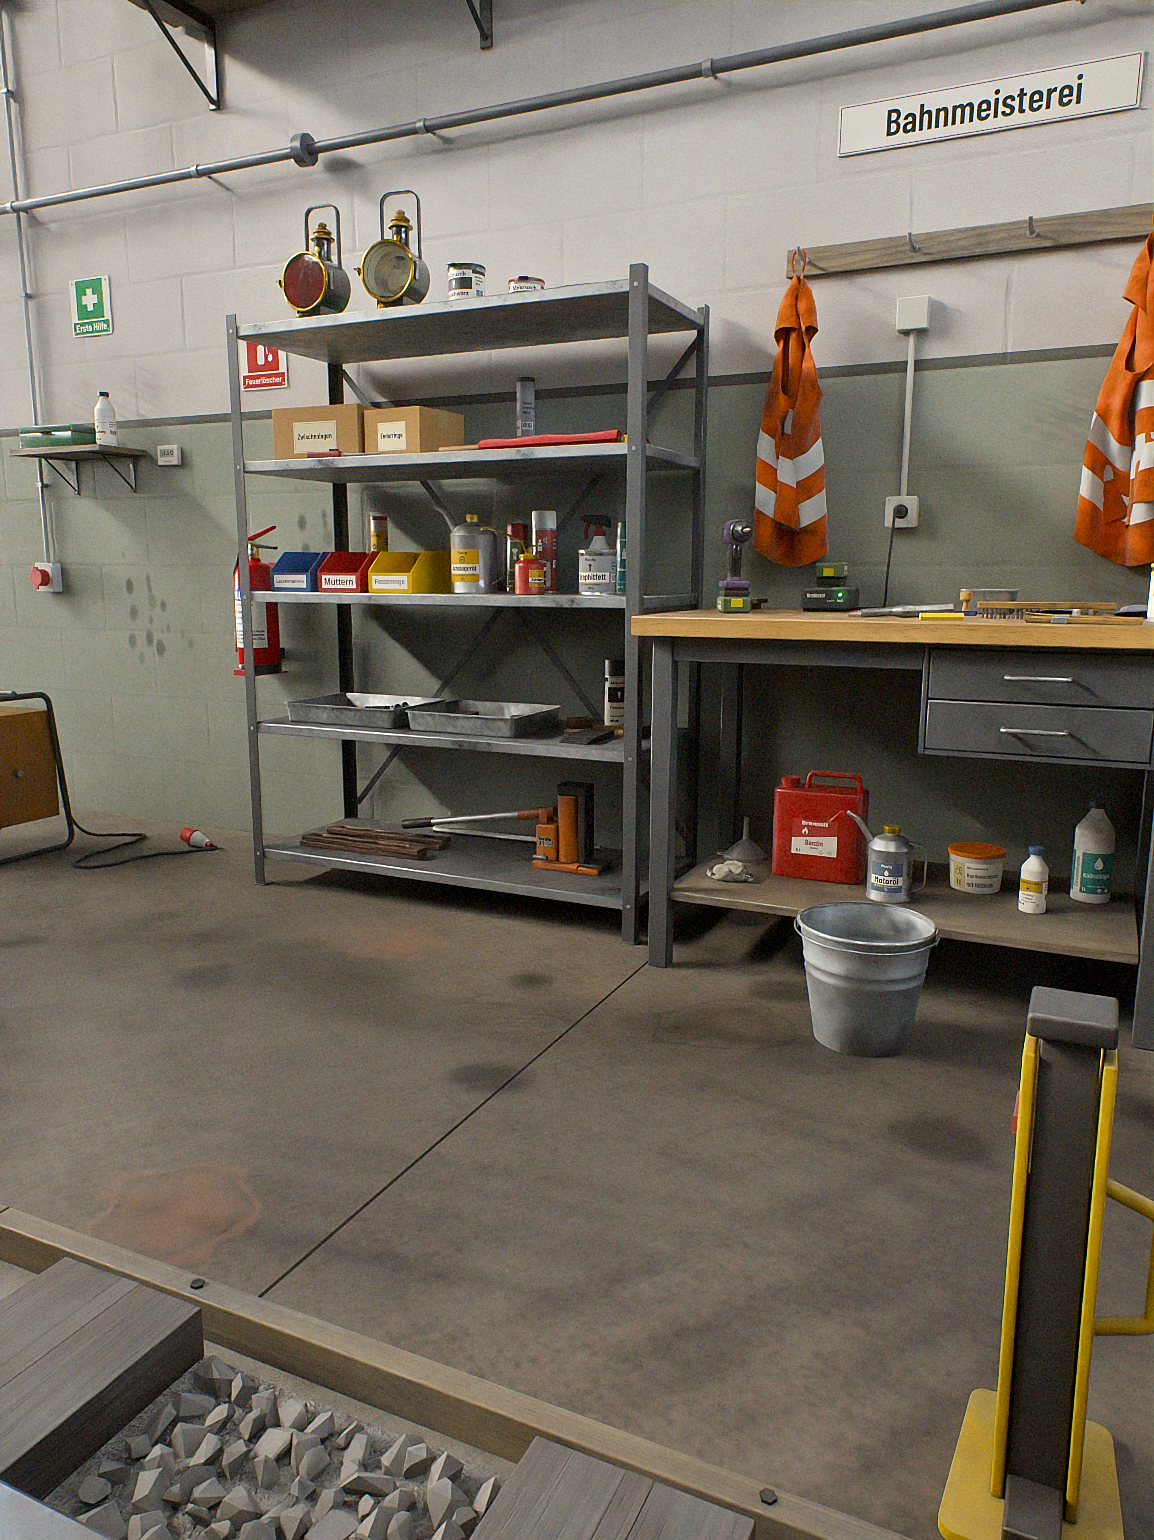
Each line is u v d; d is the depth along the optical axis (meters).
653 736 2.678
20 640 4.558
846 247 2.908
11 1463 1.047
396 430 3.142
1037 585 2.854
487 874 3.176
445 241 3.430
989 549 2.890
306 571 3.482
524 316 2.930
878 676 3.066
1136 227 2.623
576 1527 0.975
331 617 3.852
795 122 2.932
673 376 3.159
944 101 2.766
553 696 3.520
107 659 4.359
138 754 4.369
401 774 3.829
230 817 4.210
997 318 2.797
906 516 2.929
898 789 3.092
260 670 3.833
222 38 3.665
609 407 3.283
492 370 3.430
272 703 4.030
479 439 3.488
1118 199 2.645
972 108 2.742
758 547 3.040
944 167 2.795
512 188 3.306
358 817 3.941
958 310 2.832
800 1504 1.107
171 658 4.210
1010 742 2.327
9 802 3.759
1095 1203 1.088
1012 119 2.708
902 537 2.980
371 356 3.489
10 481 4.433
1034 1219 1.124
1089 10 2.612
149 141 3.863
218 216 3.787
